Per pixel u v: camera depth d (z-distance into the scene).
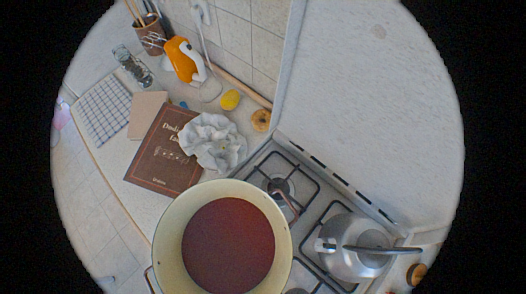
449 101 0.219
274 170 0.635
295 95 0.460
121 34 0.705
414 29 0.197
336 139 0.463
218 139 0.597
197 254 0.474
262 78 0.601
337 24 0.272
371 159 0.421
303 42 0.341
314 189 0.608
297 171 0.633
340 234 0.419
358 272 0.368
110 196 1.420
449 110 0.227
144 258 1.235
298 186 0.612
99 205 1.385
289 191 0.581
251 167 0.639
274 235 0.495
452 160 0.268
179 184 0.546
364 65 0.289
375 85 0.299
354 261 0.374
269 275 0.440
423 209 0.392
